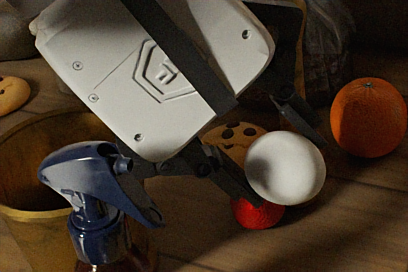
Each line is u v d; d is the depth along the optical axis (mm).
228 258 574
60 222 478
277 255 570
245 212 564
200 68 431
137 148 451
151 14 409
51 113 562
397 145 631
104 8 412
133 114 440
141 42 422
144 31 420
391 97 613
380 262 552
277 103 475
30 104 773
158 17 411
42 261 519
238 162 643
